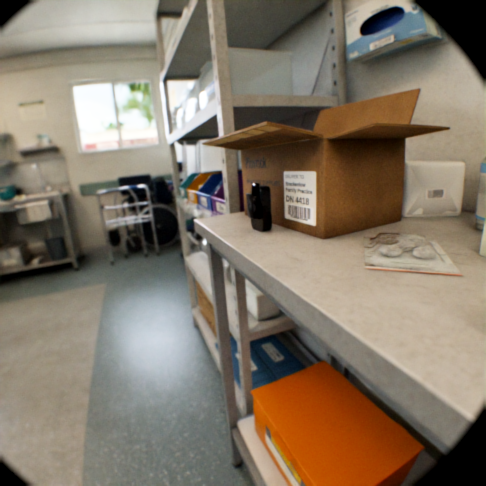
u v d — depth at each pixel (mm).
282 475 633
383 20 554
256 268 342
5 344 1693
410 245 314
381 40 529
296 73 961
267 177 524
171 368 1416
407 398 150
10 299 2399
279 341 1314
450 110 500
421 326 187
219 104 646
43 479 820
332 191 394
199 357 1483
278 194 500
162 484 836
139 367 1439
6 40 2264
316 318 235
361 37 582
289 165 453
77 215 3413
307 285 272
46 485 796
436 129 351
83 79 3035
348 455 525
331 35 704
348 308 224
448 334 174
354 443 550
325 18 760
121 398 1233
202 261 1516
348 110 570
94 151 3273
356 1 634
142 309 2055
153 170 3587
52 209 2850
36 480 808
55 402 1211
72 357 1548
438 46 475
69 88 3032
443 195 459
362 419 606
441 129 353
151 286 2446
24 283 2774
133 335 1735
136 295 2296
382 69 631
